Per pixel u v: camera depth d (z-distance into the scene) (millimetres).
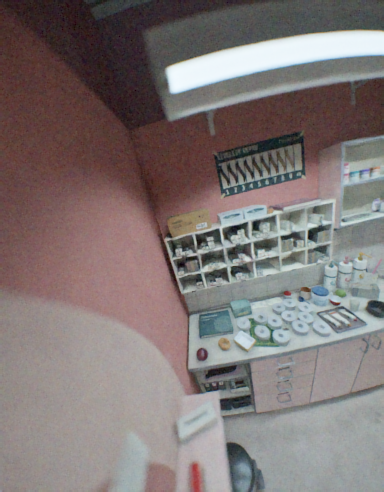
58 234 295
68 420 223
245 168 976
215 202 1053
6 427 151
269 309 1187
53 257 275
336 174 851
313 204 886
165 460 448
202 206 1063
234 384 1171
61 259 290
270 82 473
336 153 814
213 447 527
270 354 869
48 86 331
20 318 201
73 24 475
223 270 1228
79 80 468
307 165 966
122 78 810
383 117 850
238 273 1059
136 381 425
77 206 363
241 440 1079
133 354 446
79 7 534
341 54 391
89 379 283
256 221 1063
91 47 598
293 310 1116
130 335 456
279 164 965
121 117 816
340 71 454
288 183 1006
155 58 319
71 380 249
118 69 794
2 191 211
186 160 964
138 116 879
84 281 335
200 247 1090
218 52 301
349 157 937
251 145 929
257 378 977
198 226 939
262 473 893
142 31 731
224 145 933
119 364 377
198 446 538
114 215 528
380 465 741
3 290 190
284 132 903
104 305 379
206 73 408
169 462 466
